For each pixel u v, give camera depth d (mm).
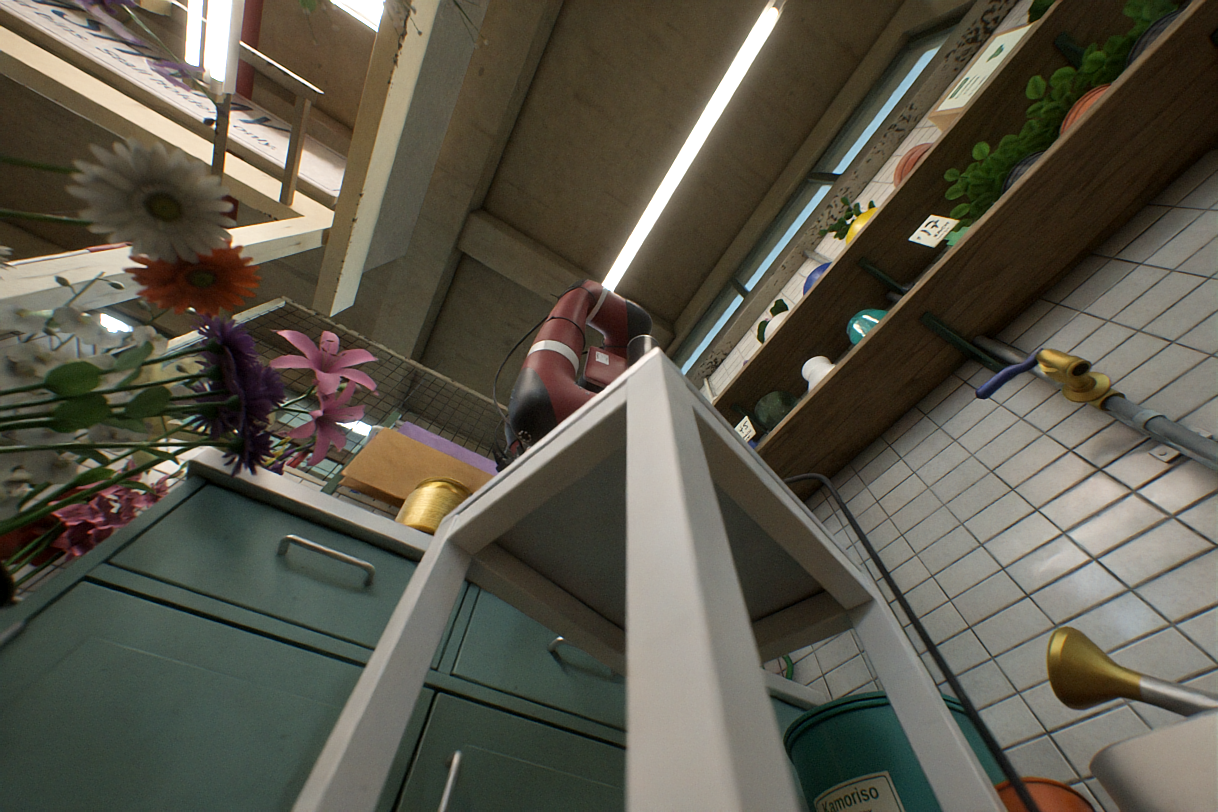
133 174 300
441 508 698
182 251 337
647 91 2394
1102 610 578
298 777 403
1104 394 610
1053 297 829
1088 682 370
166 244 329
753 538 466
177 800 358
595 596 528
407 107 1547
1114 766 289
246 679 437
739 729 127
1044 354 596
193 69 441
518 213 2744
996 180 864
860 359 930
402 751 459
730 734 122
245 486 566
